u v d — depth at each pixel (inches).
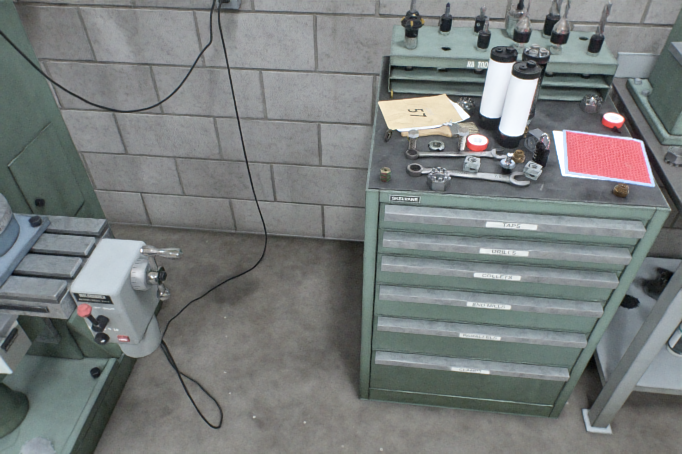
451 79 57.51
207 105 78.08
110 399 68.79
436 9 65.12
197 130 81.29
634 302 72.71
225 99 77.06
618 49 65.93
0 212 42.73
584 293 52.47
